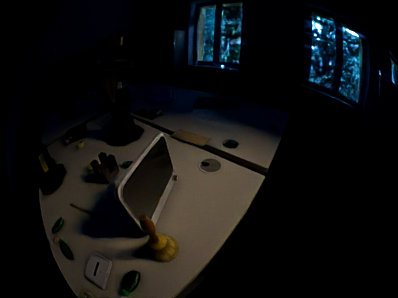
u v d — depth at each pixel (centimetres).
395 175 17.2
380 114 108.8
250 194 47.0
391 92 71.9
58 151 56.8
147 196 32.7
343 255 60.4
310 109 251.2
